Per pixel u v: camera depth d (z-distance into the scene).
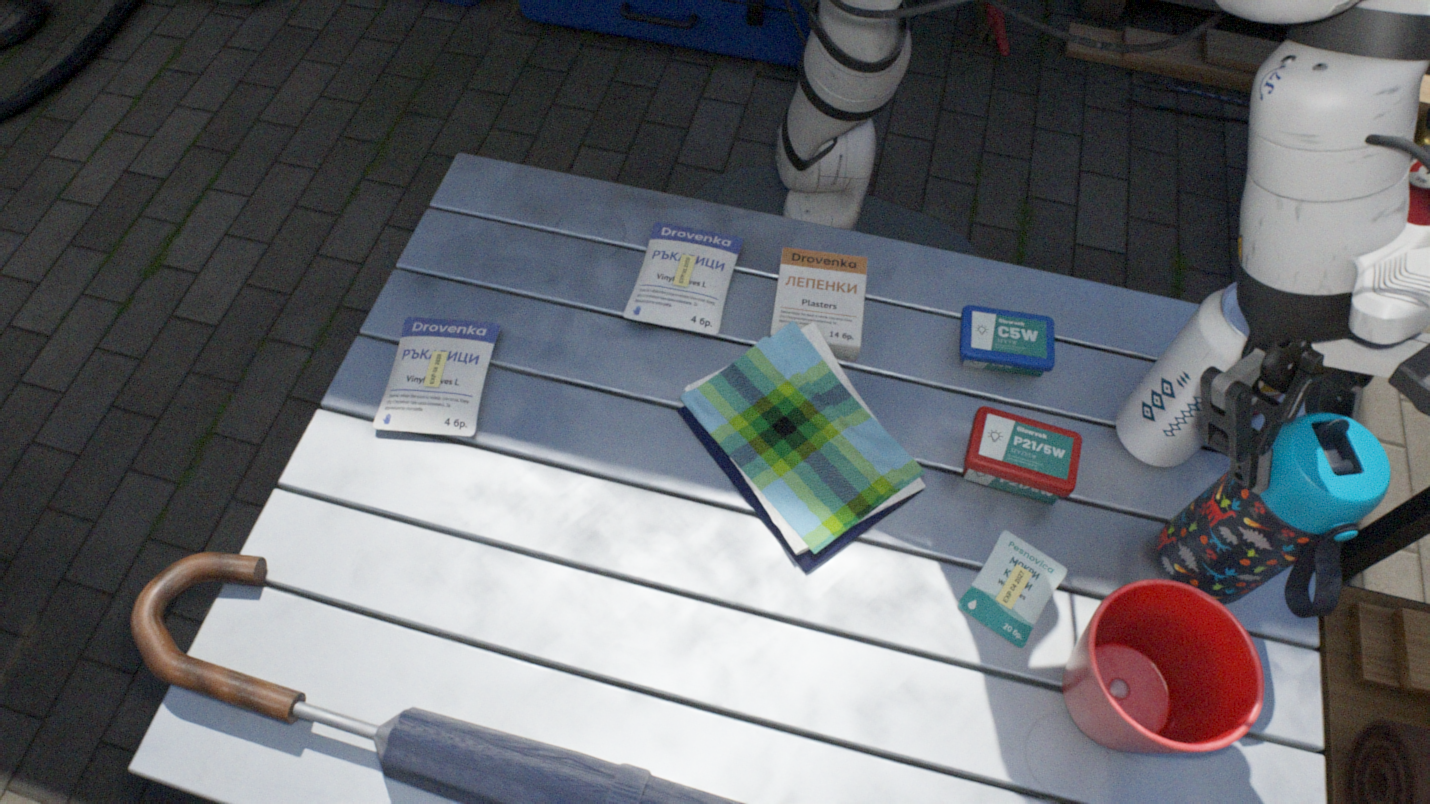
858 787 0.598
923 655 0.649
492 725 0.617
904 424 0.734
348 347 1.605
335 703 0.623
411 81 1.947
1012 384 0.753
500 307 0.790
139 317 1.637
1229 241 1.735
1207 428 0.513
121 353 1.598
